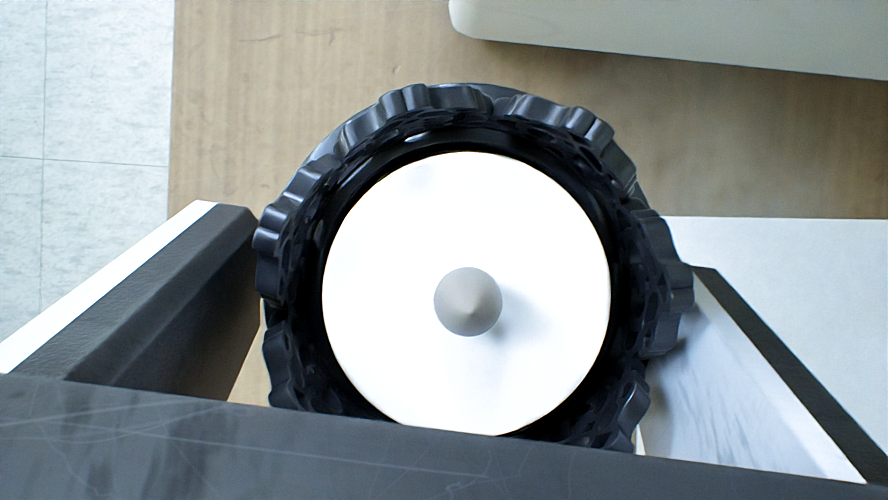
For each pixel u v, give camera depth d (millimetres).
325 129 219
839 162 220
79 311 62
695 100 219
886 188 221
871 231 221
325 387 91
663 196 221
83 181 1114
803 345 224
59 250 1122
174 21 217
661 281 81
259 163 220
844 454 56
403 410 86
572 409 97
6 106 1105
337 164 85
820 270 222
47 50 1099
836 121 219
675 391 86
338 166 85
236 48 217
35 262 1124
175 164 220
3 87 1103
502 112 82
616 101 219
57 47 1099
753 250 221
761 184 221
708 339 78
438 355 86
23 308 1129
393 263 85
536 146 95
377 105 78
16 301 1128
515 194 84
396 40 217
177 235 83
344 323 85
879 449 58
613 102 219
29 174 1113
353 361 85
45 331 58
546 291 85
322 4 216
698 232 221
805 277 222
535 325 86
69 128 1108
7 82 1102
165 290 69
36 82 1103
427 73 218
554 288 85
